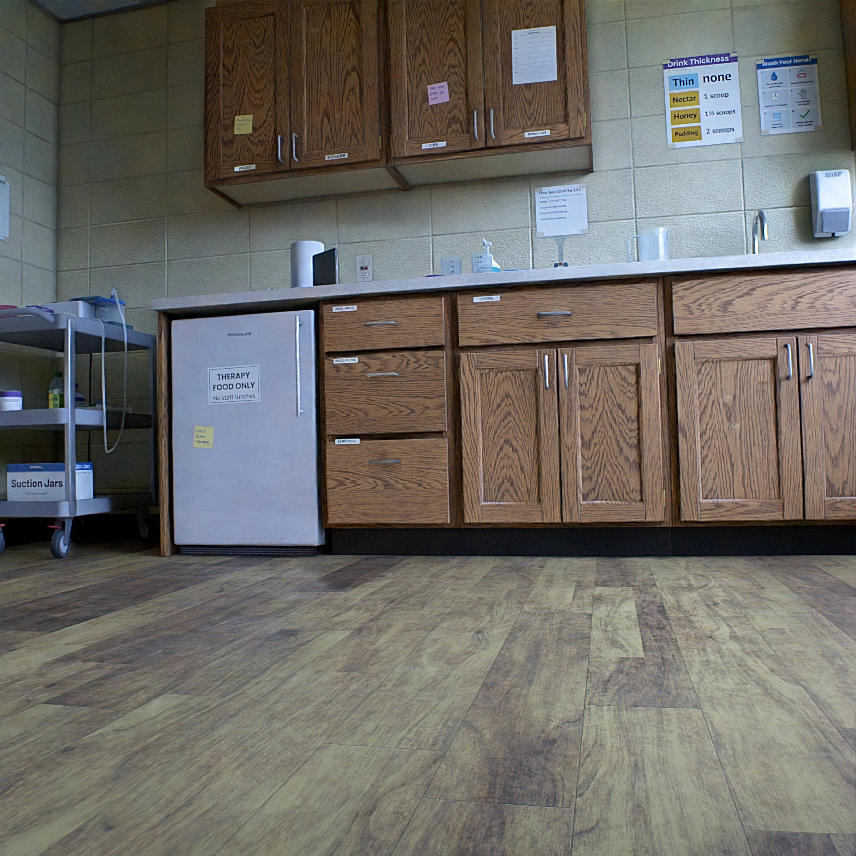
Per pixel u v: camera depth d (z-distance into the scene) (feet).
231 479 8.789
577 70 8.927
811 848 2.087
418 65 9.393
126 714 3.394
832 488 7.342
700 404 7.644
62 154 11.739
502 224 10.158
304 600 6.050
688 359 7.657
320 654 4.395
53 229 11.650
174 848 2.199
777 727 3.026
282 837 2.263
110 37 11.622
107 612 5.694
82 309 10.111
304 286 9.361
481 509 8.075
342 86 9.608
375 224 10.552
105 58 11.628
